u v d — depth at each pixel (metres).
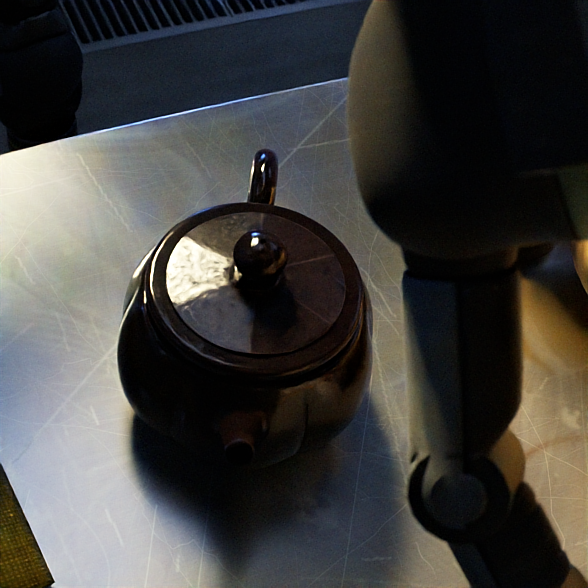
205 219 0.403
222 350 0.372
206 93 1.819
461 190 0.200
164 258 0.391
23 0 0.861
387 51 0.211
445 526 0.236
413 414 0.237
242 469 0.402
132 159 0.502
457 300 0.224
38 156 0.496
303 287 0.387
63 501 0.404
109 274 0.464
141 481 0.412
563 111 0.166
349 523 0.412
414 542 0.411
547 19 0.163
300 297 0.384
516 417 0.447
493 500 0.232
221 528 0.405
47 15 0.884
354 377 0.391
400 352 0.459
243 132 0.519
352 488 0.421
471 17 0.191
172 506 0.408
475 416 0.229
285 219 0.406
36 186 0.486
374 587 0.399
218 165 0.505
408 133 0.205
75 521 0.400
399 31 0.209
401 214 0.209
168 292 0.381
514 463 0.239
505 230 0.203
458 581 0.404
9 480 0.406
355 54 0.223
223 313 0.377
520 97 0.167
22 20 0.878
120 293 0.459
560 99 0.165
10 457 0.411
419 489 0.236
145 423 0.426
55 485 0.407
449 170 0.200
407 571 0.404
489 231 0.204
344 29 1.950
